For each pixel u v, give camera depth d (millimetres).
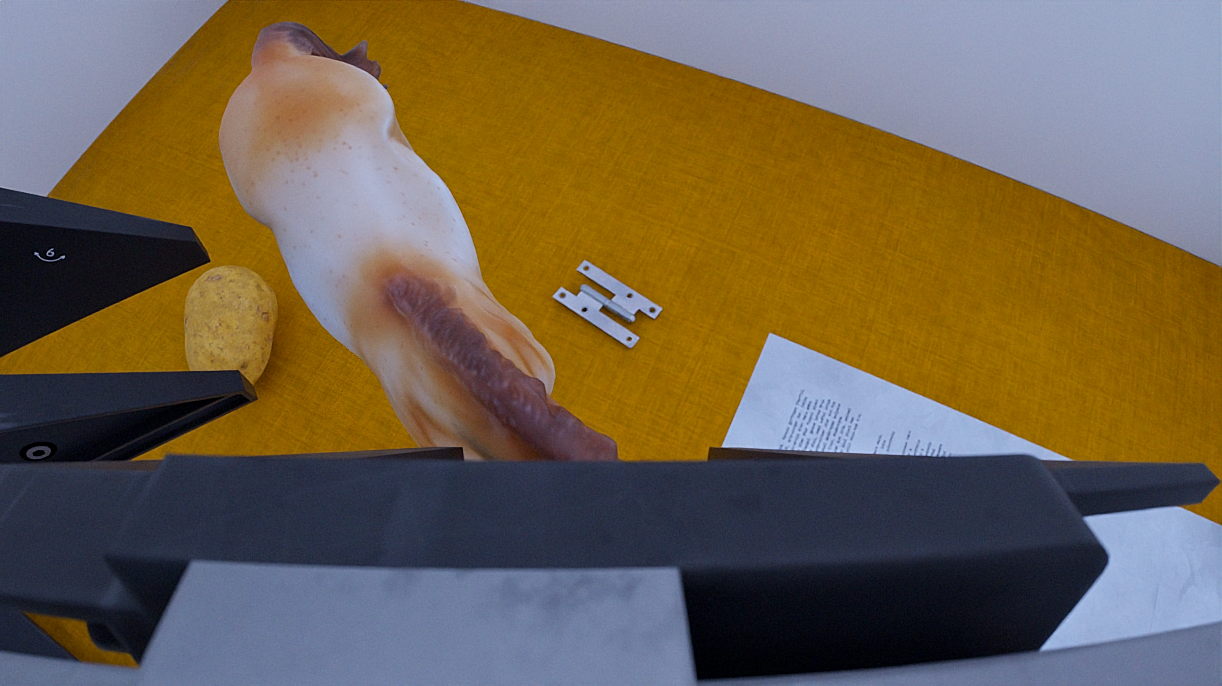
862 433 487
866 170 588
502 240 562
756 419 493
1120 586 433
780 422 491
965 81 521
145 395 137
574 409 499
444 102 630
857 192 578
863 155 596
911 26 502
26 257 146
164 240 169
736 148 600
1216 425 481
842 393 500
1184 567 436
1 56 503
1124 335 516
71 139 603
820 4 522
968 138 570
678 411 497
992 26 469
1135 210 544
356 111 156
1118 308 527
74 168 614
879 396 498
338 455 74
